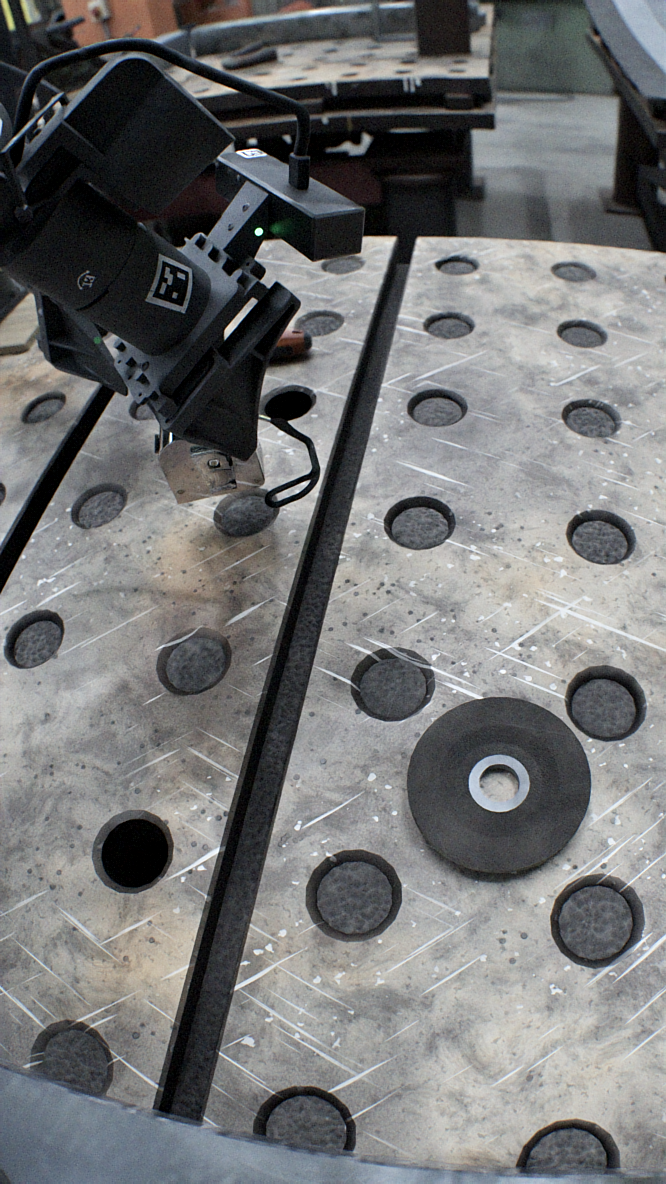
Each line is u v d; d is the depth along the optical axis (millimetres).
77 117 250
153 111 254
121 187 273
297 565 483
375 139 1674
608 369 577
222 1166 245
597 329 621
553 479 504
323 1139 273
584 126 3245
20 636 483
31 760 414
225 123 1495
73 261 292
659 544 456
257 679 432
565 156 2928
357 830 367
